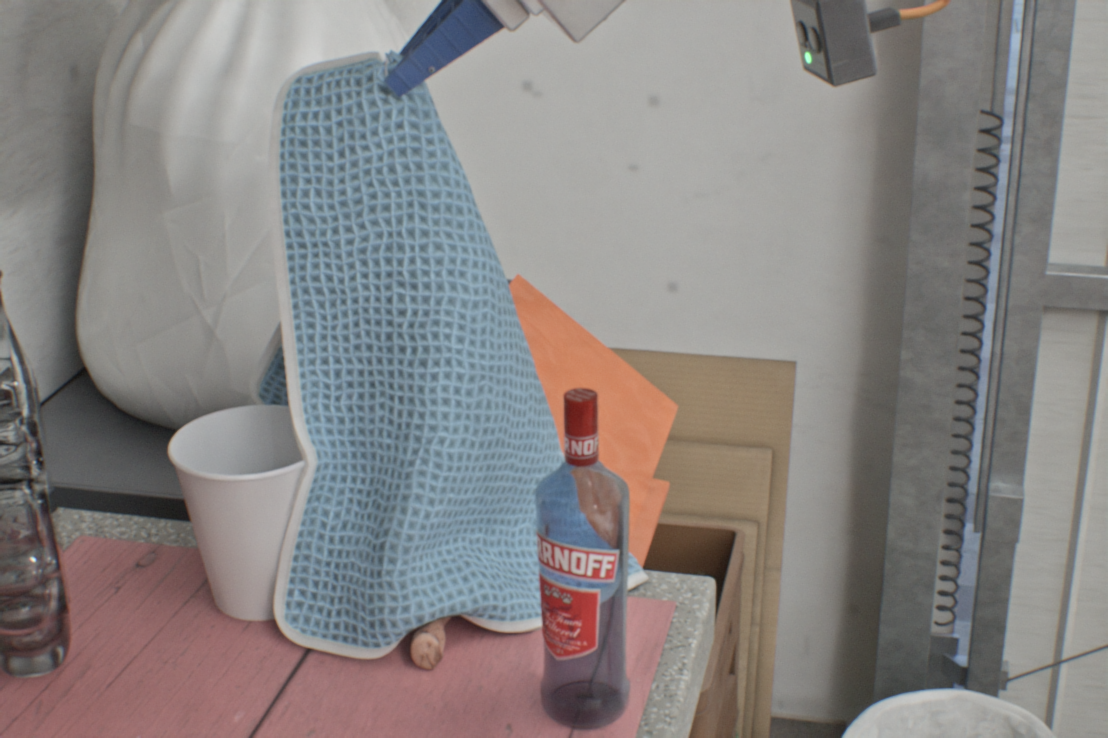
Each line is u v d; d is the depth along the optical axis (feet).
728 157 5.856
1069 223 5.599
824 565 6.449
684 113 5.828
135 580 2.686
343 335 2.437
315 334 2.440
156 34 3.085
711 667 4.689
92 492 3.077
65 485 3.092
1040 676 6.358
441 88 6.010
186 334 3.093
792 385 6.101
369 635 2.423
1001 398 5.774
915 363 5.624
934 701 5.804
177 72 3.030
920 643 6.077
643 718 2.312
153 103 3.054
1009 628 6.304
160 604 2.614
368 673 2.422
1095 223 5.577
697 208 5.964
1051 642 6.285
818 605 6.531
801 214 5.878
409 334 2.401
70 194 3.605
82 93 3.621
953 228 5.396
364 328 2.427
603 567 2.170
